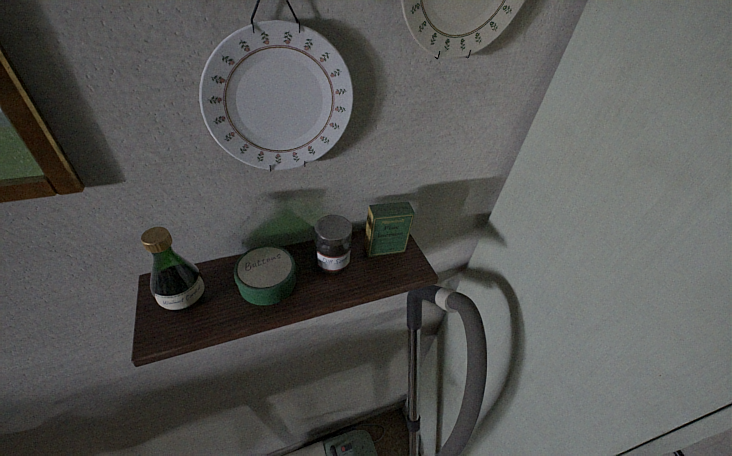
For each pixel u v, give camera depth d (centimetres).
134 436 87.4
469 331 63.6
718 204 38.3
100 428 79.1
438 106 52.9
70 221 44.0
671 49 39.6
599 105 48.4
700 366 43.0
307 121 45.5
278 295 50.9
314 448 125.2
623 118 45.8
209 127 40.5
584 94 50.1
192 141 42.8
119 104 37.3
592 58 48.1
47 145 35.9
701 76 37.6
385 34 42.6
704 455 104.3
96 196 43.1
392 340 105.7
